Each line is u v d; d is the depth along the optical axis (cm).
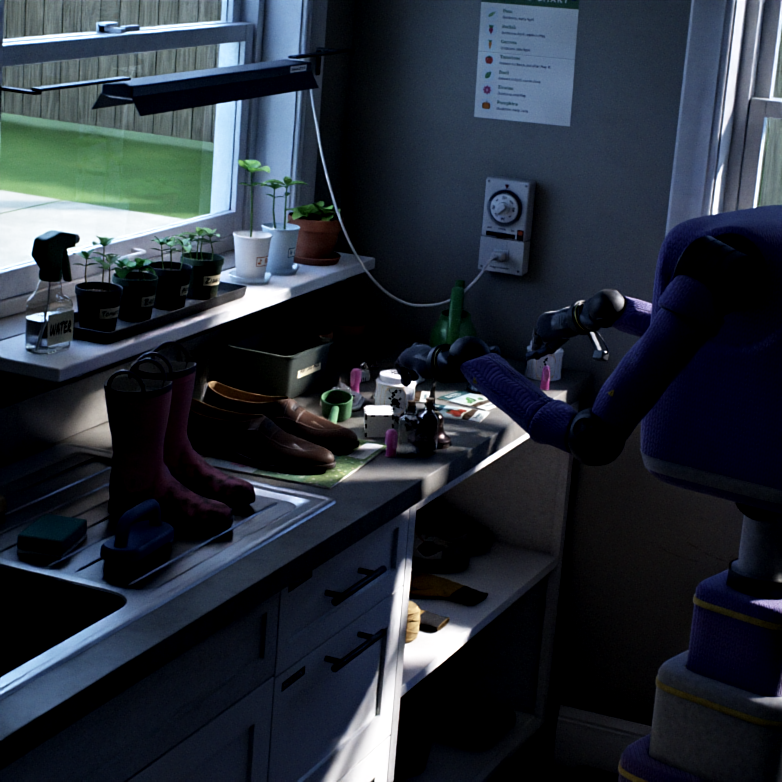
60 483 335.7
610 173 427.6
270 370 392.3
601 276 432.9
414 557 428.8
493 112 435.1
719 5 410.1
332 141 444.4
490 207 434.3
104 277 382.4
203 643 289.9
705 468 332.2
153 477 317.7
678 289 317.0
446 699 418.4
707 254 316.7
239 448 351.5
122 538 294.2
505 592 419.8
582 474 443.7
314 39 424.5
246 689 306.0
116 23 377.9
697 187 419.4
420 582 416.8
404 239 449.5
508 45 430.7
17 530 311.7
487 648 457.1
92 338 341.1
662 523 438.6
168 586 291.6
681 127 417.7
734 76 417.9
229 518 317.0
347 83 446.4
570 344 438.8
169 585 292.0
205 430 353.6
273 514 328.7
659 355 317.0
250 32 420.7
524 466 444.6
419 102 441.6
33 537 300.1
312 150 432.0
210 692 296.1
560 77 427.5
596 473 442.4
